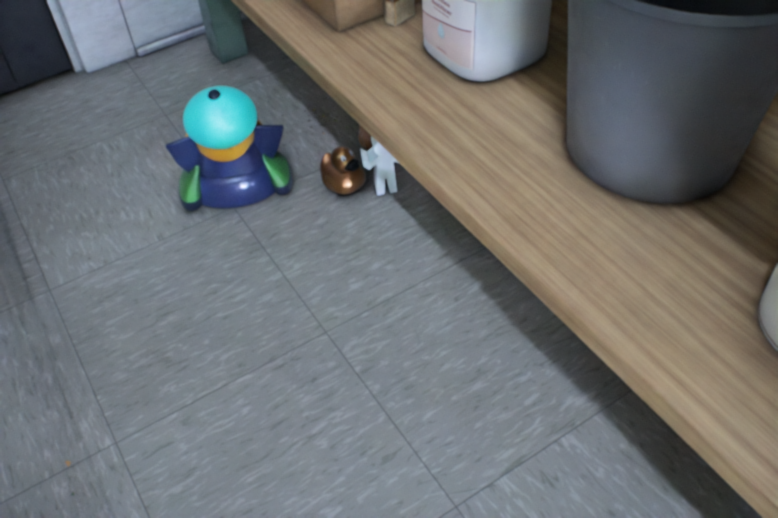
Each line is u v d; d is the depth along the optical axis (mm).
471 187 909
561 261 823
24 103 1455
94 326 1074
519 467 900
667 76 732
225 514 876
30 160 1335
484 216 875
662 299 782
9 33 1398
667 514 851
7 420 975
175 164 1308
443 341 1029
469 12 973
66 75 1514
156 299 1103
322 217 1202
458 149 958
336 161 1192
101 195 1263
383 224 1185
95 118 1410
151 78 1490
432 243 1153
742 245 827
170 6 1523
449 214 1193
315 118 1376
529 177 917
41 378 1017
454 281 1100
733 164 854
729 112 762
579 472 891
